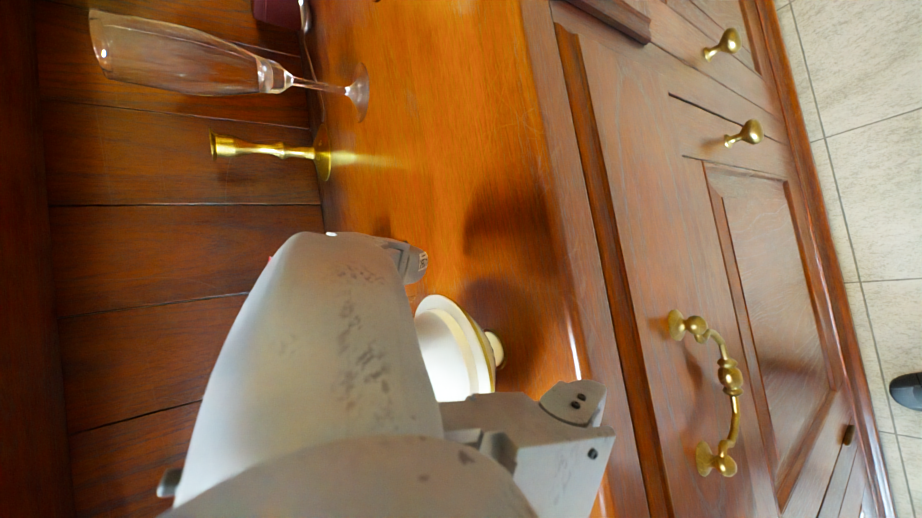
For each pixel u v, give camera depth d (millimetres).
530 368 180
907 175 577
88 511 378
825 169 658
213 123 505
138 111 457
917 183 569
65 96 418
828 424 484
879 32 585
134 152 448
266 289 60
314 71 523
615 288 207
